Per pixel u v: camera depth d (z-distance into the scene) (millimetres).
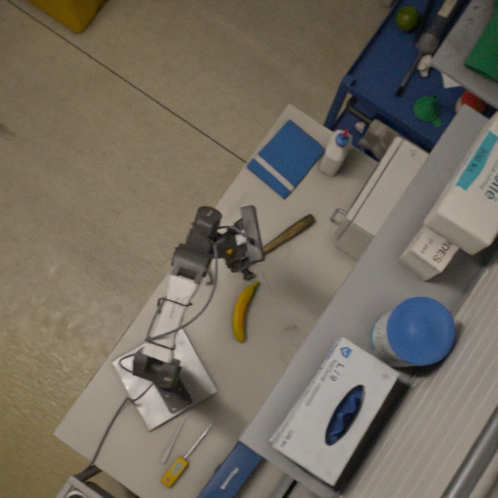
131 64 3171
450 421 1114
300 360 1528
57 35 3176
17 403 2939
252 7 3233
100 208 3071
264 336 2116
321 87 3192
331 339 1538
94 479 2908
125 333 2101
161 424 2067
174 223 3075
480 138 1434
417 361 1346
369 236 1909
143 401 2058
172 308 1612
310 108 3175
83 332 2992
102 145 3112
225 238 1706
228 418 2077
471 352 1244
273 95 3177
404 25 2264
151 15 3208
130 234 3060
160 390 2055
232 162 3125
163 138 3128
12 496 2886
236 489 1988
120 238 3056
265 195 2178
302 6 3244
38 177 3080
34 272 3020
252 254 1644
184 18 3212
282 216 2171
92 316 3003
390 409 1510
